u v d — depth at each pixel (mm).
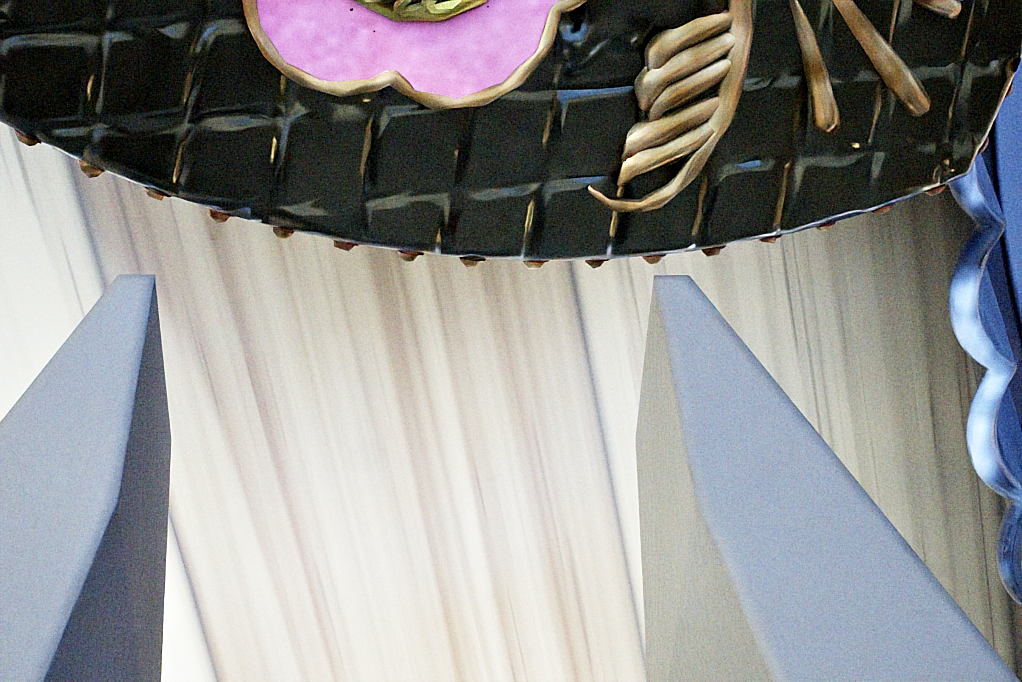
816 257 224
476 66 144
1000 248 231
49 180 194
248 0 137
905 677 72
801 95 154
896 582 76
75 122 137
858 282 227
